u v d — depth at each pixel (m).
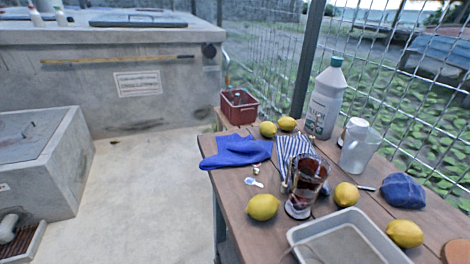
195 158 1.852
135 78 1.828
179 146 1.983
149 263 1.111
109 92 1.813
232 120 1.519
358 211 0.452
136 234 1.240
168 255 1.151
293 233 0.407
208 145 0.688
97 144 1.935
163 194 1.501
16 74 1.527
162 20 1.862
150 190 1.524
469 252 0.386
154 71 1.856
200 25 2.091
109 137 2.014
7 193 1.081
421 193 0.513
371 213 0.497
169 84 1.966
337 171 0.616
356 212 0.455
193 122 2.263
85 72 1.675
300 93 1.139
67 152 1.324
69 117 1.470
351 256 0.404
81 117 1.638
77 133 1.518
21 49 1.468
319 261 0.394
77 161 1.446
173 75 1.937
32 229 1.197
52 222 1.263
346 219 0.461
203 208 1.423
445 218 0.496
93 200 1.421
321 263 0.391
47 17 1.851
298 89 1.132
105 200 1.427
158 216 1.350
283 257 0.371
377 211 0.503
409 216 0.495
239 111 1.486
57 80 1.634
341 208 0.505
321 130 0.734
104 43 1.600
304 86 1.125
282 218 0.473
